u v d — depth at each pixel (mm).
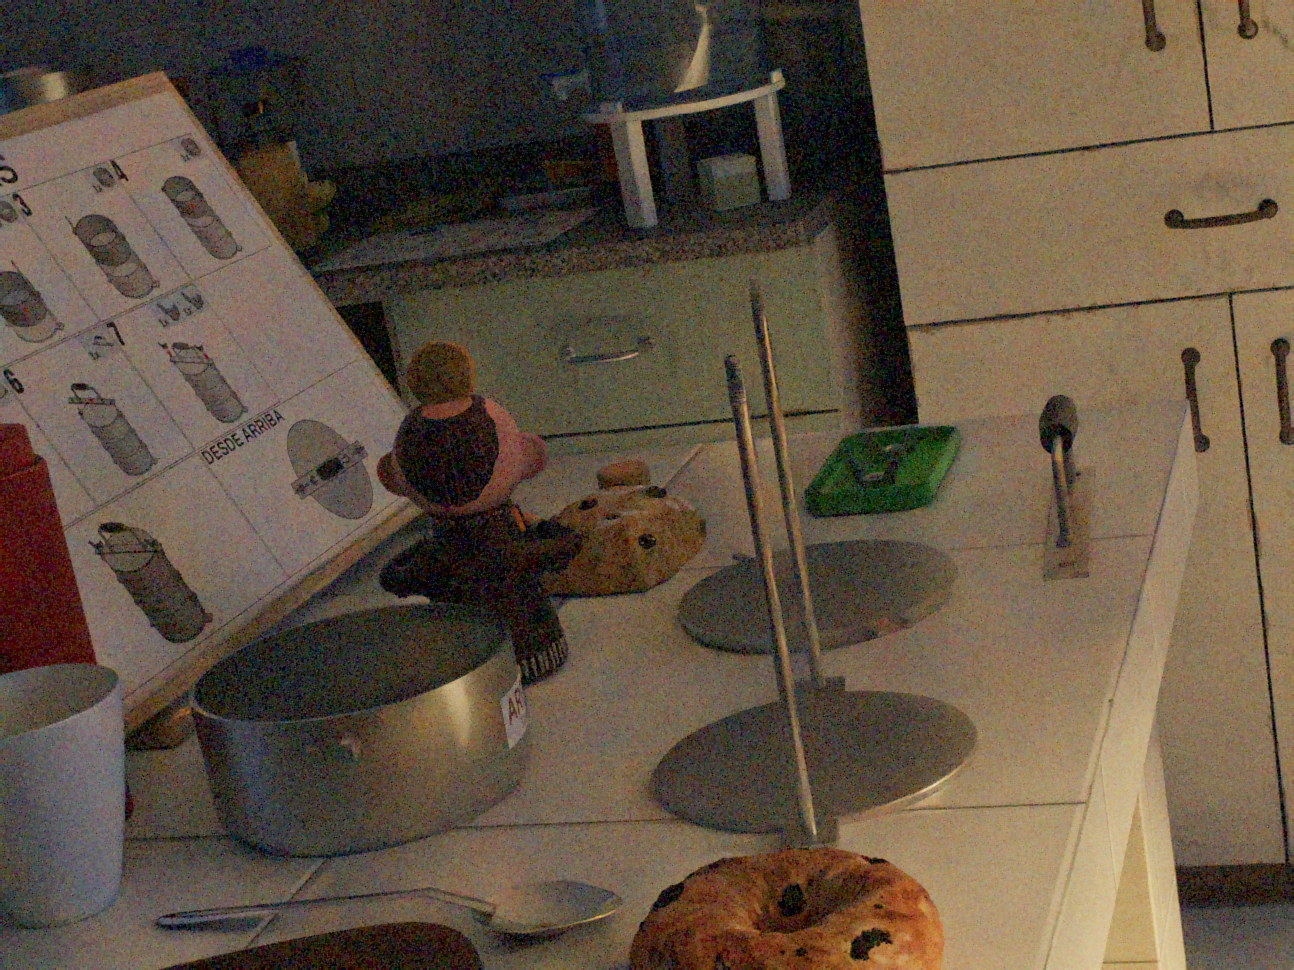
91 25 3144
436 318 2628
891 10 2445
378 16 3028
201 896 912
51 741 871
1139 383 2494
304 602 1274
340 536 1294
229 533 1217
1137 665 1033
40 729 868
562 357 2567
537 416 2631
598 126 2774
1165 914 1396
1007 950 760
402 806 921
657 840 891
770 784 915
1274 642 2540
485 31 2995
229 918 888
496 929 818
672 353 2564
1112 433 1327
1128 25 2384
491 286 2598
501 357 2621
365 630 1039
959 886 811
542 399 2623
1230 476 2497
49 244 1227
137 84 1376
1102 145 2440
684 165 2689
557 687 1075
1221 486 2503
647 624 1141
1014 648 1025
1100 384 2506
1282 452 2474
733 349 2543
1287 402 2412
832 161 2805
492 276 2551
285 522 1261
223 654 1140
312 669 1036
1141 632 1057
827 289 2526
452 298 2615
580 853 892
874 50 2463
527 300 2592
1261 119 2376
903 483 1287
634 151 2525
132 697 1093
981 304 2514
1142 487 1219
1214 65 2373
